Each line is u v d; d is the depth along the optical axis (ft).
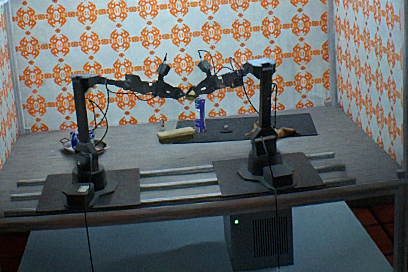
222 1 11.492
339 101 11.613
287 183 8.180
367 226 12.113
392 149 9.046
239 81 9.210
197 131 10.910
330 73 11.702
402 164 8.680
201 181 8.697
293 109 11.778
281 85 11.742
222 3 11.496
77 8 11.339
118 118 11.615
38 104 11.491
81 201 8.011
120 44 11.462
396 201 8.488
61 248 10.545
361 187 8.299
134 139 10.813
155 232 10.960
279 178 8.146
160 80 9.516
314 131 10.468
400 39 8.491
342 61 11.252
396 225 8.533
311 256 9.715
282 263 9.504
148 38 11.482
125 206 8.053
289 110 11.740
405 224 8.448
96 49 11.445
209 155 9.834
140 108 11.620
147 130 11.238
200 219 11.342
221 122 11.338
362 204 12.938
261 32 11.603
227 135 10.640
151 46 11.502
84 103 8.458
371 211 12.725
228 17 11.532
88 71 11.481
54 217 8.072
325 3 11.619
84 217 8.097
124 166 9.623
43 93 11.474
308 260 9.604
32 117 11.511
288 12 11.593
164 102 11.636
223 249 10.195
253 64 8.430
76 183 8.368
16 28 11.308
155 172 9.149
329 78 11.787
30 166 9.830
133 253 10.263
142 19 11.436
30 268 9.902
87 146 8.464
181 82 11.613
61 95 11.499
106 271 9.729
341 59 11.304
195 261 9.879
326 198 8.351
